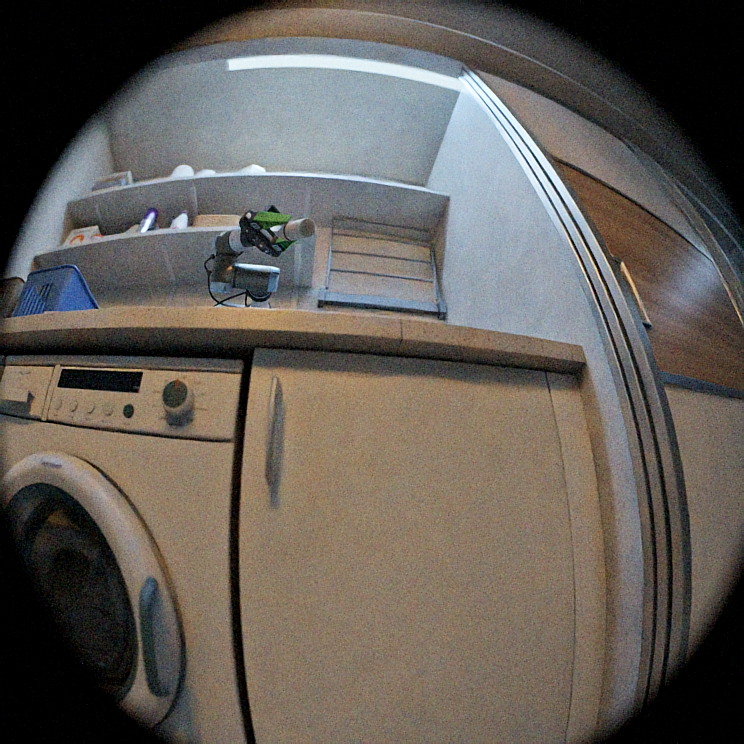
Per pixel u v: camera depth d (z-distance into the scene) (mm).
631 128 1127
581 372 633
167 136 1272
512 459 547
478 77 890
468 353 583
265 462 434
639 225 647
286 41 865
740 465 419
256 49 870
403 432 528
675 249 683
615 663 396
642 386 437
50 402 411
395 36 918
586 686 401
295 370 532
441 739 345
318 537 445
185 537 407
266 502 449
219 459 461
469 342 568
